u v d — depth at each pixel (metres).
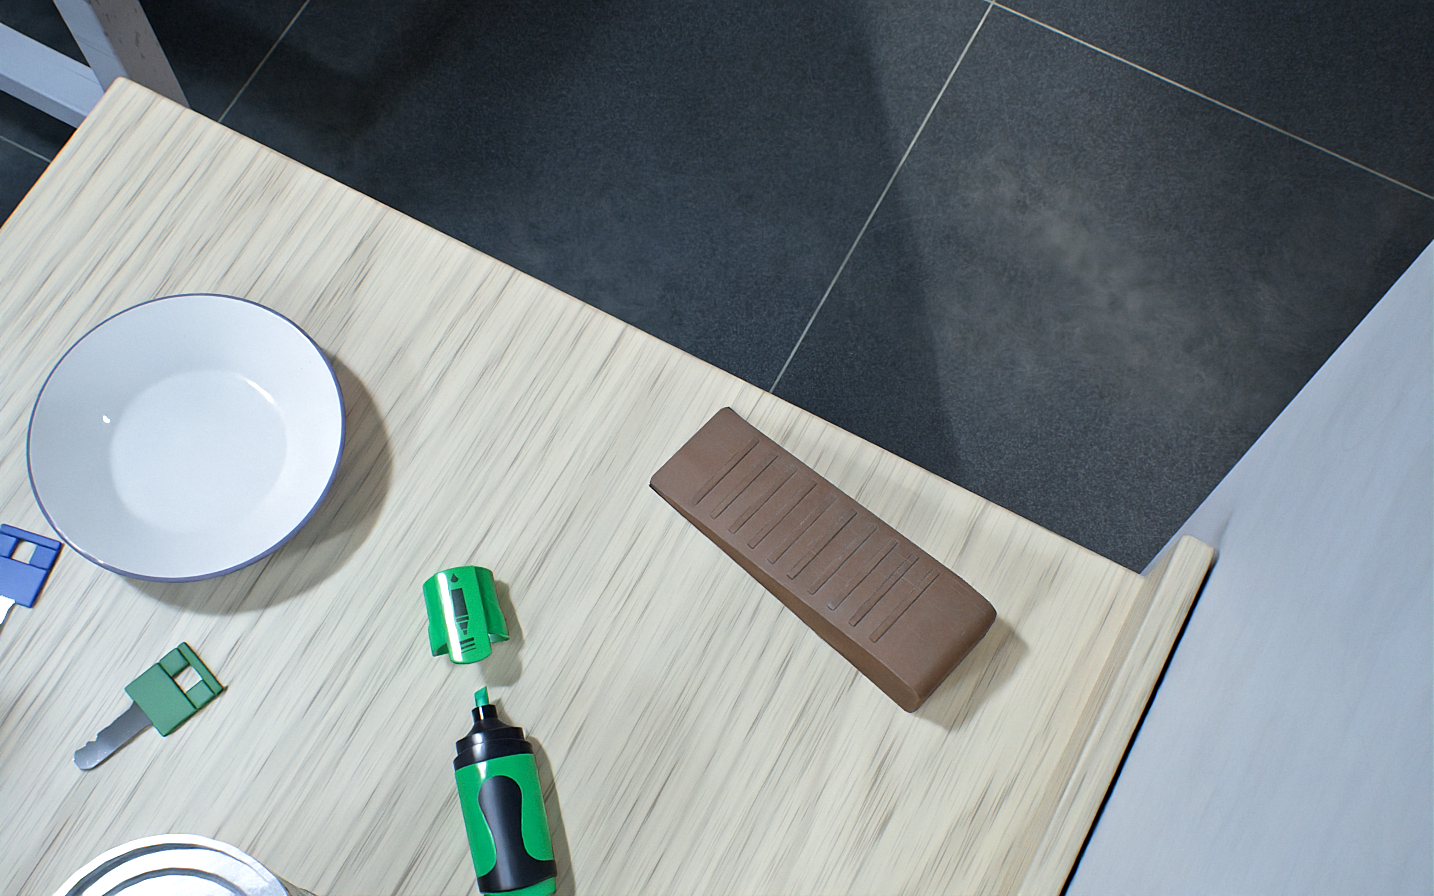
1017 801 0.583
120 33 1.283
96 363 0.610
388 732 0.587
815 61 1.734
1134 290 1.653
